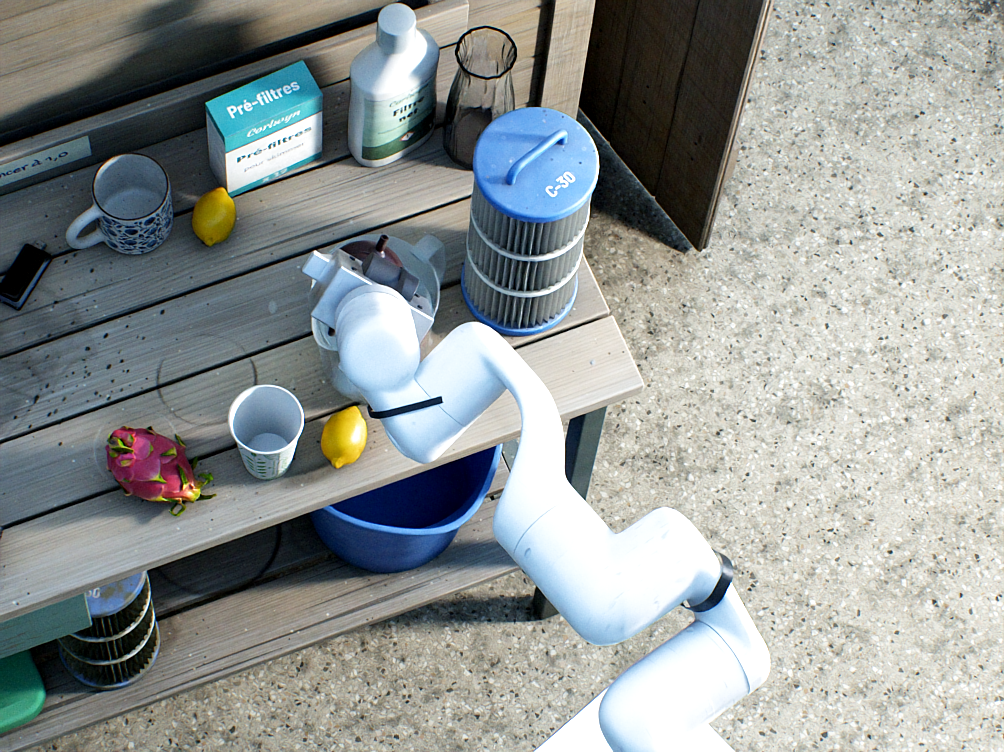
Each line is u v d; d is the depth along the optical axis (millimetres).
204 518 3212
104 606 3459
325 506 3249
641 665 2712
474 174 3066
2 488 3212
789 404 4186
